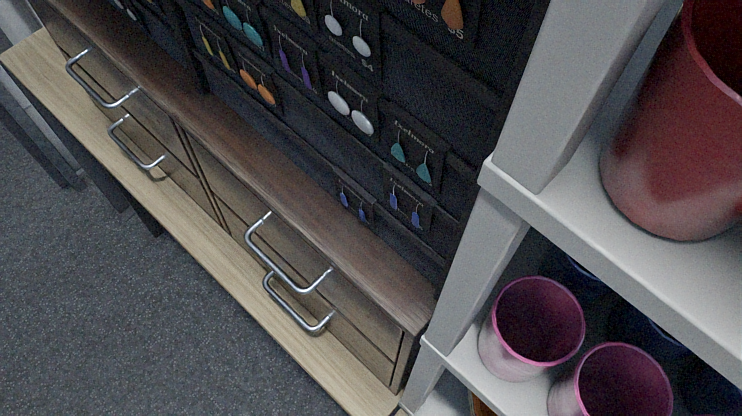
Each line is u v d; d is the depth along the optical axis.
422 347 0.544
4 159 1.914
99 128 1.039
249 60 0.512
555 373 0.506
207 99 0.676
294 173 0.635
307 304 0.857
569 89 0.197
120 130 1.038
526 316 0.517
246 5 0.445
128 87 0.740
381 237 0.598
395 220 0.525
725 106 0.173
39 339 1.661
